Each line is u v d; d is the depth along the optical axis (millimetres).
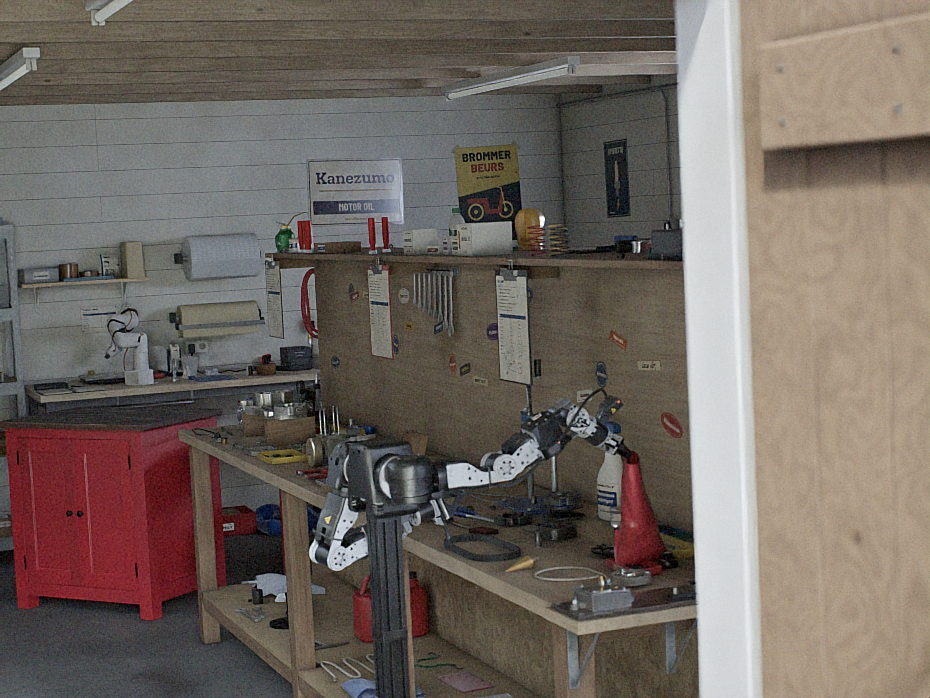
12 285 9196
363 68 7746
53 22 5459
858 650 1609
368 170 10314
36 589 7982
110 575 7761
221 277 9826
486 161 10596
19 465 7961
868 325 1555
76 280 9504
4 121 9512
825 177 1599
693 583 3748
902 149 1490
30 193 9588
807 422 1658
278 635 6368
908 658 1539
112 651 7140
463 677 5666
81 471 7782
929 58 1417
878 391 1549
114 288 9793
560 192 10796
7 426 7936
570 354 5019
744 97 1716
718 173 1780
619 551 4031
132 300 9836
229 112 9979
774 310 1696
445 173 10502
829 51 1544
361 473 3886
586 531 4529
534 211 5581
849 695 1628
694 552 4136
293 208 10157
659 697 4658
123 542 7716
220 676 6666
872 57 1487
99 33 6083
